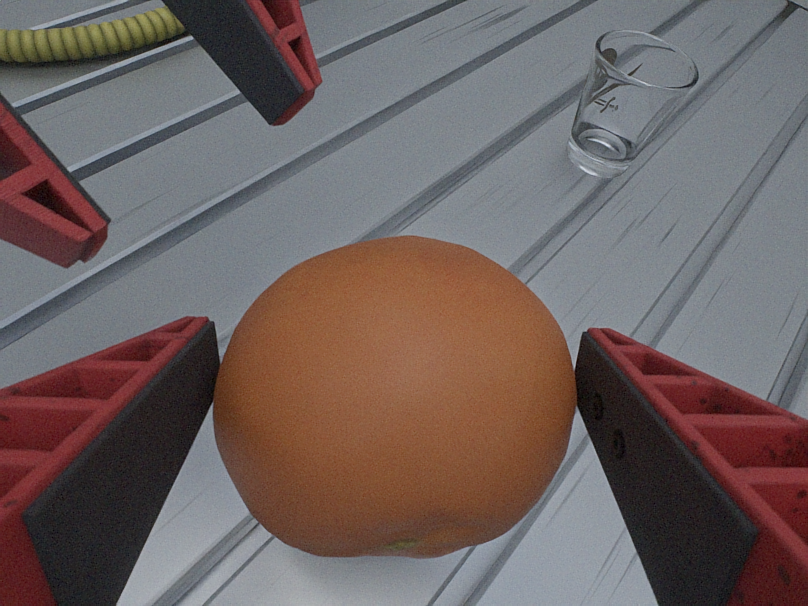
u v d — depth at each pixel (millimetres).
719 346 221
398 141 268
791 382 226
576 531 170
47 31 257
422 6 350
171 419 77
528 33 360
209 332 92
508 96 304
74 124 244
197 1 89
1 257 199
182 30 290
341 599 151
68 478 53
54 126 242
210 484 163
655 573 65
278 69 90
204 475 165
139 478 68
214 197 230
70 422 64
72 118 246
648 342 233
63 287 196
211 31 92
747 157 303
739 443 66
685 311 230
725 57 370
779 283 248
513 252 236
